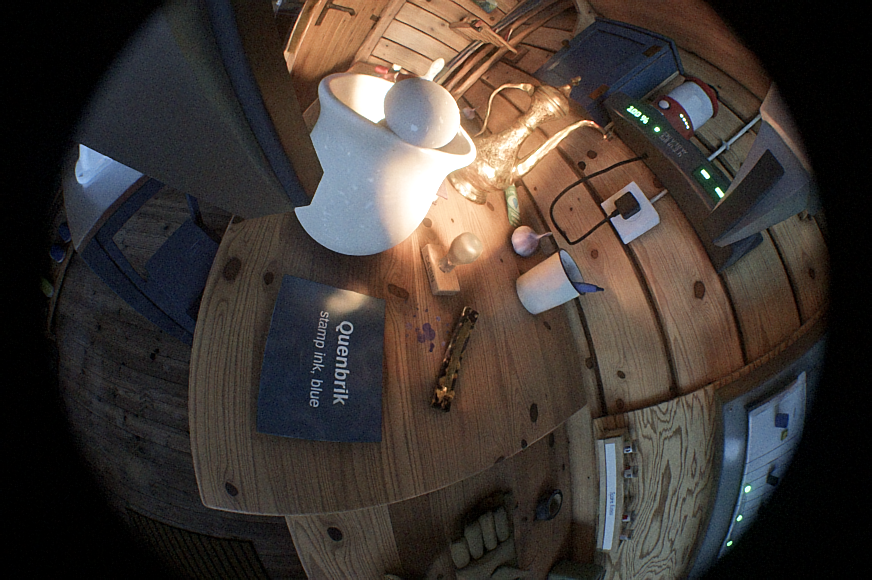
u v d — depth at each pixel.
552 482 0.256
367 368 0.135
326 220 0.123
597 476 0.237
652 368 0.235
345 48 0.580
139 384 0.275
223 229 0.774
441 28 0.712
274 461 0.084
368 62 0.869
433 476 0.133
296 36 0.246
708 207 0.117
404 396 0.155
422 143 0.080
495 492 0.201
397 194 0.119
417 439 0.143
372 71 0.478
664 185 0.228
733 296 0.127
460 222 0.301
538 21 0.390
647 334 0.256
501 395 0.207
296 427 0.093
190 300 0.395
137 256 0.402
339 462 0.107
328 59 0.511
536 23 0.400
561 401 0.261
